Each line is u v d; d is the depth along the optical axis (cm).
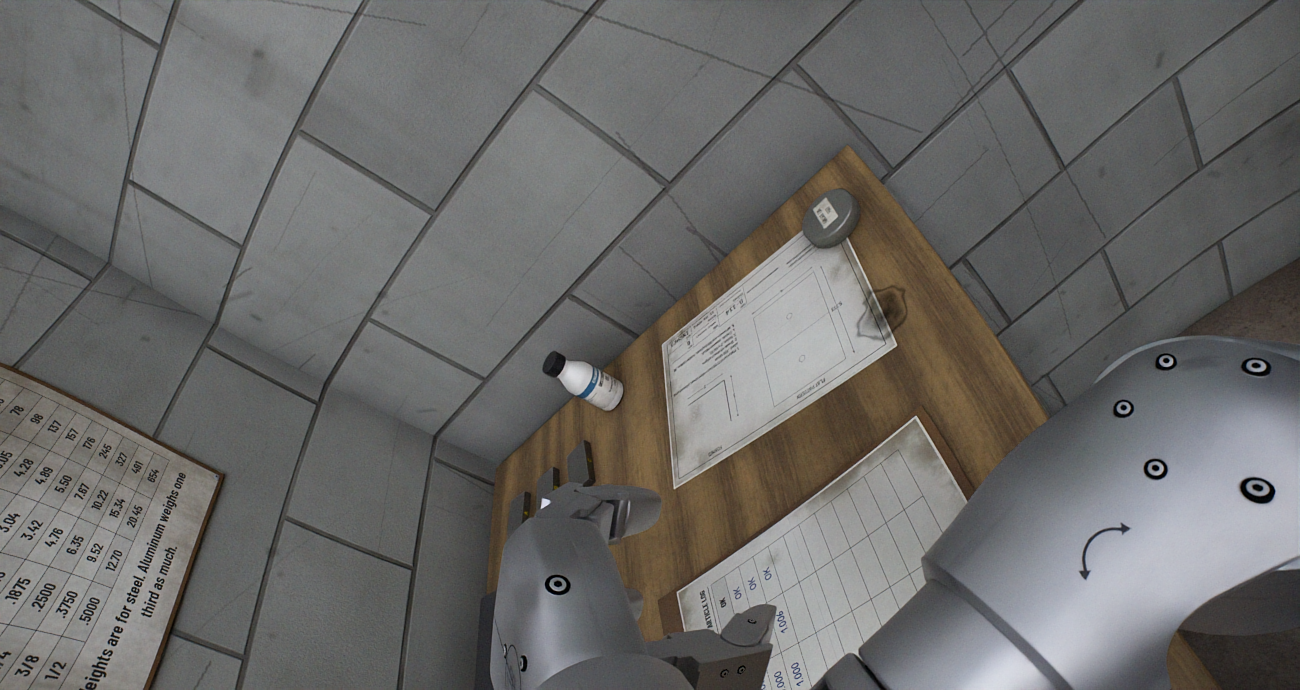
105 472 56.6
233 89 58.6
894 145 69.4
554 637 17.2
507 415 97.4
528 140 67.2
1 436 50.1
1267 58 60.2
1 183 61.4
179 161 63.4
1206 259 83.1
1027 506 12.6
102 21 50.7
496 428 99.3
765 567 49.7
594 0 57.1
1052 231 78.4
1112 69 61.2
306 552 71.6
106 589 49.9
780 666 43.4
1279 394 10.2
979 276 83.7
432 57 59.7
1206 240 80.2
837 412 52.0
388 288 79.5
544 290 81.5
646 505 29.9
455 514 92.9
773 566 49.1
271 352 85.5
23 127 57.0
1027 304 88.0
